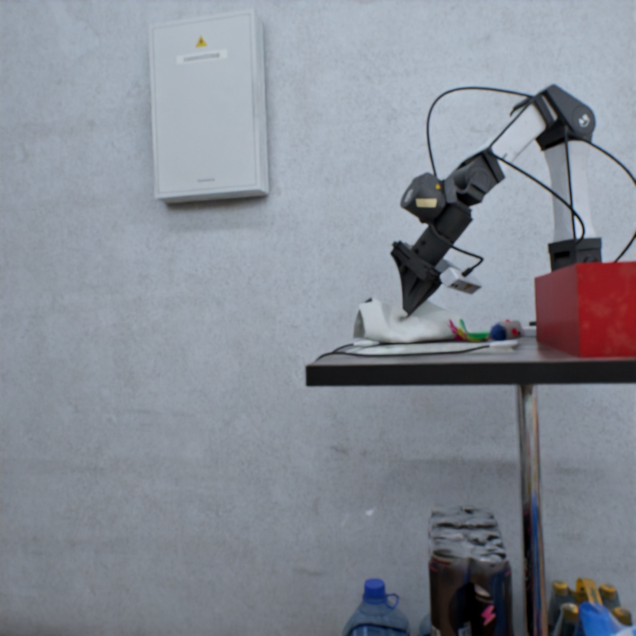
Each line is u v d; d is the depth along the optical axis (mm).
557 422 1400
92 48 1659
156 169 1535
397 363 619
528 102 991
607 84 1373
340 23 1507
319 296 1522
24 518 1714
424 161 1464
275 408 1549
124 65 1638
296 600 1540
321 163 1519
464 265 1444
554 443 1402
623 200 1367
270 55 1547
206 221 1588
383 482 1489
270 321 1551
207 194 1513
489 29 1429
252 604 1566
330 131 1514
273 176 1547
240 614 1573
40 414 1701
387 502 1488
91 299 1664
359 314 1028
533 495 893
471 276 928
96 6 1656
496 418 1430
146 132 1625
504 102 1422
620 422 1371
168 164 1528
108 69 1649
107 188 1651
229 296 1575
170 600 1616
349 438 1507
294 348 1537
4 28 1720
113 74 1645
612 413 1374
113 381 1650
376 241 1490
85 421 1670
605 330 591
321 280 1521
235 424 1573
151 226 1623
